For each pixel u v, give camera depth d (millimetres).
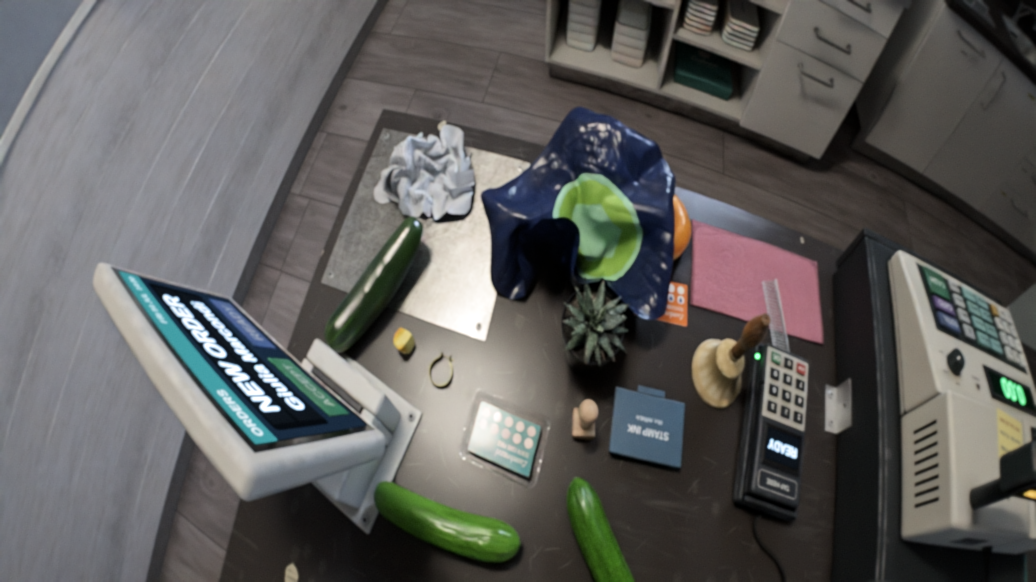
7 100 537
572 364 597
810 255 676
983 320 458
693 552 524
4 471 609
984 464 342
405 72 2111
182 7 1049
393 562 523
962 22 1154
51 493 777
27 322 690
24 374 686
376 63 2145
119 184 966
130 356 1098
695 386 599
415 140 687
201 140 1280
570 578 518
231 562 511
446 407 595
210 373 269
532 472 565
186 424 230
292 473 257
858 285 573
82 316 888
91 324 925
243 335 370
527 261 631
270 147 1668
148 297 289
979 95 1308
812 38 1396
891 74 1593
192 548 1316
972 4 1112
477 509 549
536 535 537
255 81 1487
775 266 665
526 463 555
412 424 581
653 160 609
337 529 536
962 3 1111
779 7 1401
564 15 2066
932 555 399
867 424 495
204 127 1280
